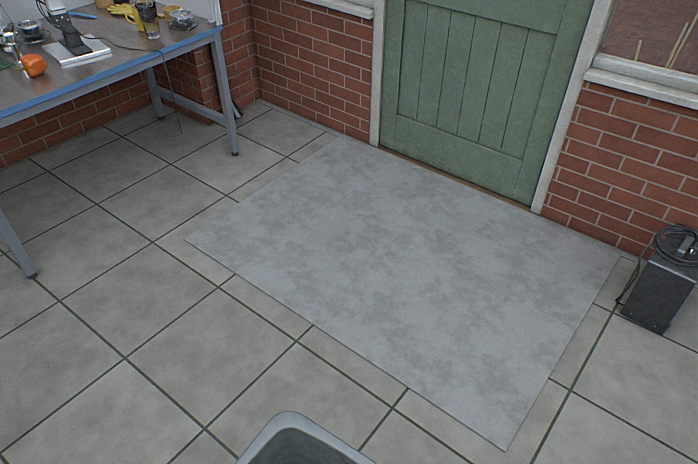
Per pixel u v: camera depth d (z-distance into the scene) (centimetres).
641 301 204.8
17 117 196.8
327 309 215.1
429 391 187.4
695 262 190.8
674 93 194.0
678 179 209.7
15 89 202.4
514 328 208.1
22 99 196.7
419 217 258.3
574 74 213.9
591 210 239.9
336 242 245.0
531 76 228.5
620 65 204.0
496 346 201.7
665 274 192.7
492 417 180.2
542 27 213.9
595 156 225.4
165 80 327.0
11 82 206.6
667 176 211.6
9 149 287.2
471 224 254.4
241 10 306.8
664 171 211.3
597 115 215.9
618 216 233.4
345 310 214.7
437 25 243.8
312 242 245.0
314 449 86.7
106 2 265.5
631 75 203.5
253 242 245.0
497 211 261.7
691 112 194.7
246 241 245.5
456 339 204.1
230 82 322.5
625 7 468.1
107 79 218.5
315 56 296.9
